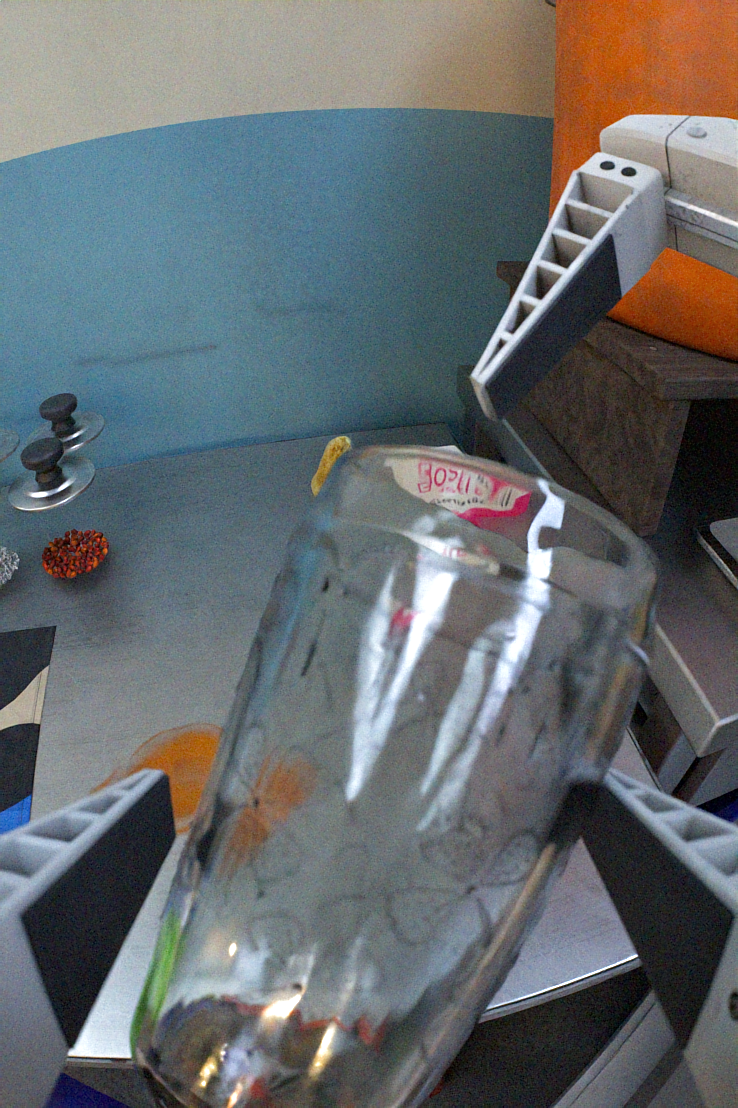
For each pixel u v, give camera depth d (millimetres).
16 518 613
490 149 576
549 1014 801
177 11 425
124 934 79
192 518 604
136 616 501
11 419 651
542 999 271
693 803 458
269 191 567
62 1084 469
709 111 299
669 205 146
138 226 559
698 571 440
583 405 522
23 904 55
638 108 334
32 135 468
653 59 302
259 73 486
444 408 768
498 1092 699
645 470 444
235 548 567
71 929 63
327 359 699
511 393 146
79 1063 236
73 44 419
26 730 407
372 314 675
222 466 675
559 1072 714
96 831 78
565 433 565
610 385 472
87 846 74
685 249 163
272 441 749
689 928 60
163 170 529
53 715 420
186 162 529
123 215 548
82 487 484
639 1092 555
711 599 416
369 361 710
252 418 725
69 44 418
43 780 377
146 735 411
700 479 538
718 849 68
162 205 552
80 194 522
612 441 485
